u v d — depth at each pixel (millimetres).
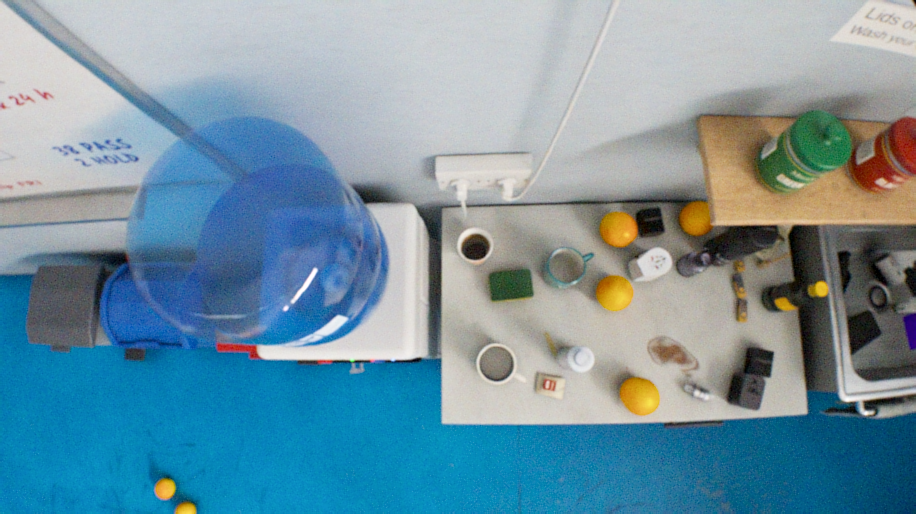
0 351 1903
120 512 1720
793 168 557
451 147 781
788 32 469
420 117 681
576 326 1002
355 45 516
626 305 945
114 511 1722
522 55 537
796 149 536
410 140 754
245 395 1782
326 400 1756
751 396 895
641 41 505
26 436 1812
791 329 964
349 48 521
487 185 859
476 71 569
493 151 797
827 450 1576
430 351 1095
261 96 616
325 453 1717
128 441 1777
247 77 570
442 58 543
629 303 948
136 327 1347
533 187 970
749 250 847
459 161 802
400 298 849
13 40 425
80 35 460
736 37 486
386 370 1762
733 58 525
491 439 1685
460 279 1041
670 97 620
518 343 1003
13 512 1743
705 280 1000
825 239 915
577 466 1644
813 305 943
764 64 531
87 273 1443
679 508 1585
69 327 1398
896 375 876
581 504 1616
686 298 996
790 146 546
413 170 877
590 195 1019
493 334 1011
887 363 992
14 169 772
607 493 1617
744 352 963
